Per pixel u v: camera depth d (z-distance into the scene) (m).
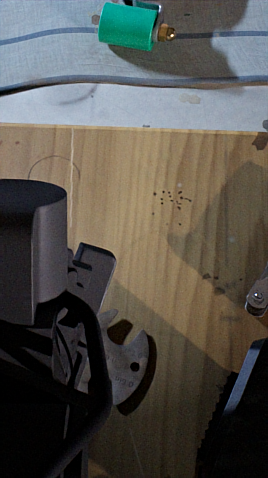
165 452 0.725
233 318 0.775
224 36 0.942
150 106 0.905
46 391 0.434
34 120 0.902
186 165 0.848
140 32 0.911
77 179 0.845
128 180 0.842
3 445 0.405
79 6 0.966
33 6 0.970
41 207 0.465
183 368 0.756
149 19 0.911
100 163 0.852
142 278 0.795
